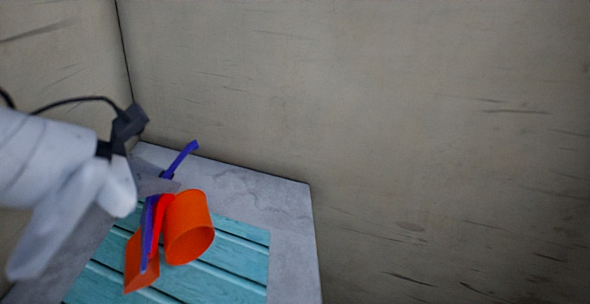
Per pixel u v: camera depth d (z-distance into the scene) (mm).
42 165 177
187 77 428
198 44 396
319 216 444
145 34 424
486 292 387
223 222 356
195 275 294
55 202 166
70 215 161
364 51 316
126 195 216
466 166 326
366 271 456
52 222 157
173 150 500
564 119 273
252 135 427
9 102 200
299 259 310
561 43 250
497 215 337
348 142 371
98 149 225
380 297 468
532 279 354
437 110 313
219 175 438
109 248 323
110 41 421
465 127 309
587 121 267
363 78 329
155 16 403
